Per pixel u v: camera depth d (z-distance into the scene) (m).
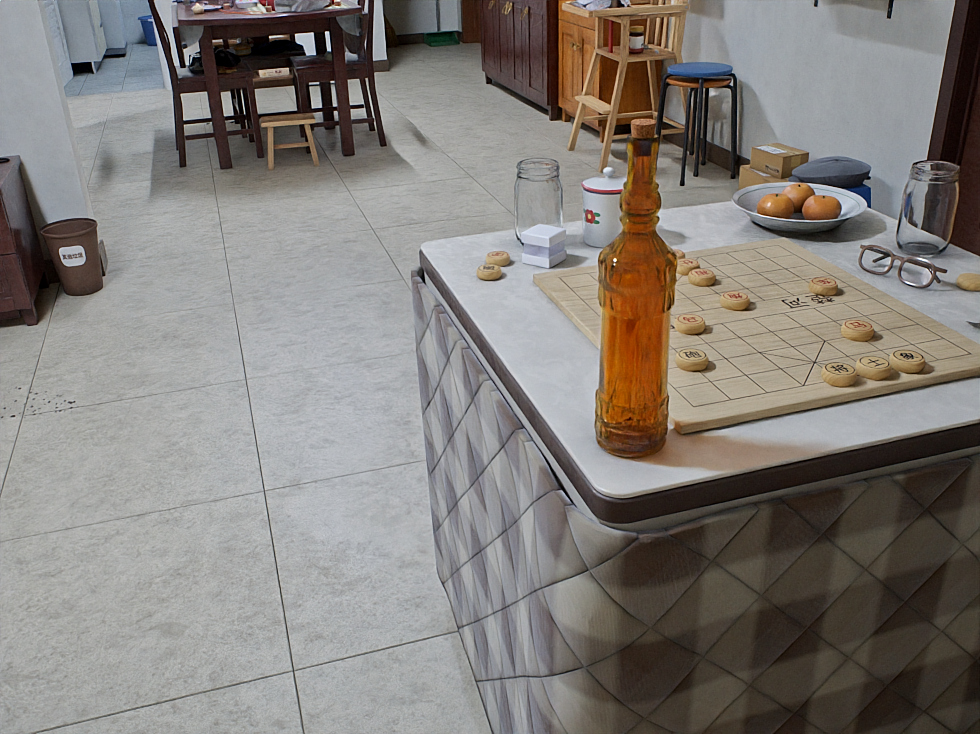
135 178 4.752
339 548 2.006
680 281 1.355
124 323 3.117
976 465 1.011
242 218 4.099
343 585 1.898
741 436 0.994
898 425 1.004
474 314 1.303
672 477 0.930
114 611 1.851
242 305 3.222
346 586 1.895
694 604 0.969
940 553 1.058
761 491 0.956
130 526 2.101
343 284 3.364
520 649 1.204
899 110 3.360
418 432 2.426
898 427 1.000
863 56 3.494
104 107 6.437
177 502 2.180
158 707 1.626
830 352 1.136
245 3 4.648
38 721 1.607
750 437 0.992
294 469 2.289
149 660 1.728
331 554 1.988
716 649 1.014
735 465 0.945
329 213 4.121
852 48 3.545
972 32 3.017
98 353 2.916
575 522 0.945
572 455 0.975
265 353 2.876
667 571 0.934
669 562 0.930
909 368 1.077
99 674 1.701
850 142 3.645
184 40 4.496
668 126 5.032
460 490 1.465
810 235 1.546
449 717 1.586
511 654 1.273
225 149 4.800
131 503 2.182
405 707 1.608
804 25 3.799
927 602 1.091
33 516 2.149
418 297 1.526
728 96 4.434
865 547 1.015
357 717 1.592
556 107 5.578
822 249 1.486
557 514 0.973
